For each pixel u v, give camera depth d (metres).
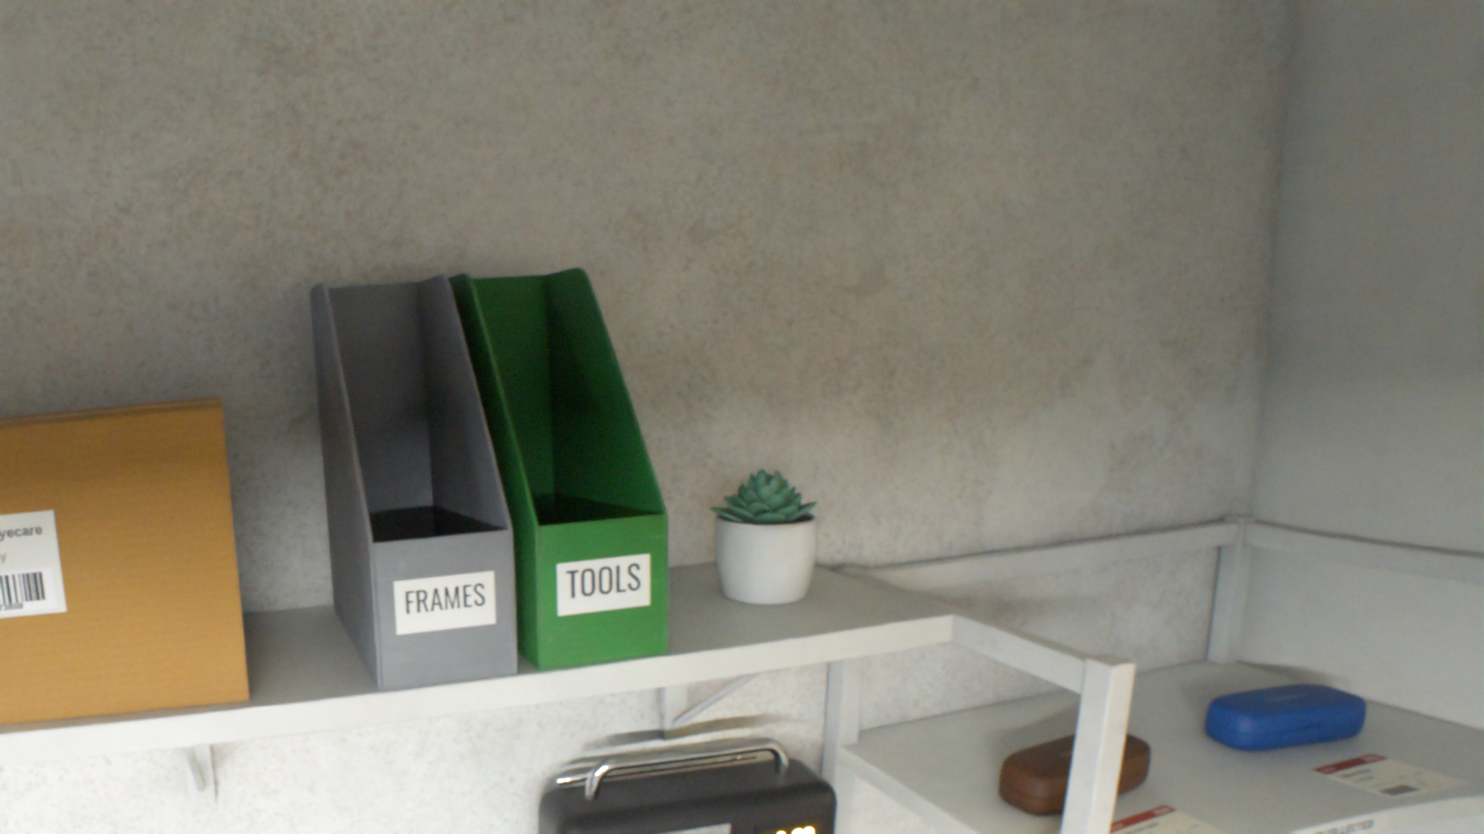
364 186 0.786
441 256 0.804
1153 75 0.835
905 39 0.804
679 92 0.795
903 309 0.855
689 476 0.864
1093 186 0.851
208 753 0.851
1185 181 0.861
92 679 0.612
